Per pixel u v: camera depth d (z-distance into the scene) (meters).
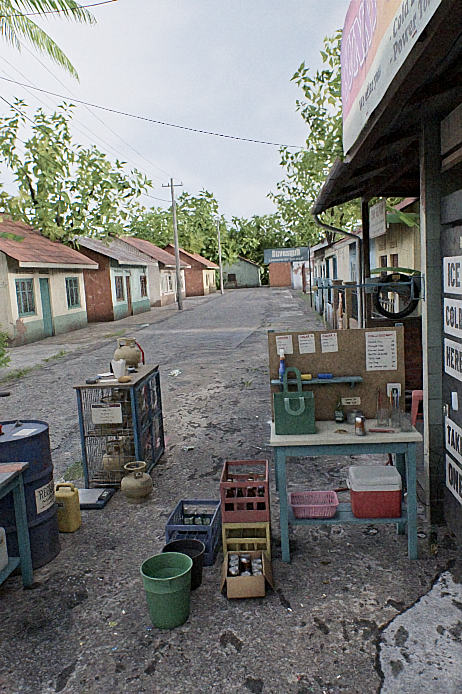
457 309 3.333
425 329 3.783
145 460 5.018
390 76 2.229
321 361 3.749
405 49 2.003
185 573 2.894
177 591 2.885
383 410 3.759
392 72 2.195
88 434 4.909
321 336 3.727
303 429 3.511
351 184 5.997
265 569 3.230
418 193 7.063
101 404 4.791
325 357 3.744
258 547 3.629
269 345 3.762
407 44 1.974
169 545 3.395
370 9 2.588
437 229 3.663
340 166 4.060
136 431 4.800
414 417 5.915
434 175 3.621
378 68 2.475
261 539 3.508
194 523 3.941
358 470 3.636
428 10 1.692
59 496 4.087
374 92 2.630
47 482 3.688
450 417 3.577
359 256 7.211
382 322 7.180
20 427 3.857
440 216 3.590
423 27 1.757
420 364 7.298
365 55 2.838
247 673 2.561
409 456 3.380
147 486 4.577
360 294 7.271
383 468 3.646
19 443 3.493
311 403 3.486
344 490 4.567
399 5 2.048
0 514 3.483
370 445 3.392
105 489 4.742
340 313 3.794
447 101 3.331
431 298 3.721
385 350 3.707
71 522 4.104
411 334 7.258
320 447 3.417
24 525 3.378
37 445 3.597
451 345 3.484
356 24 3.038
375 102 2.608
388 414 3.760
